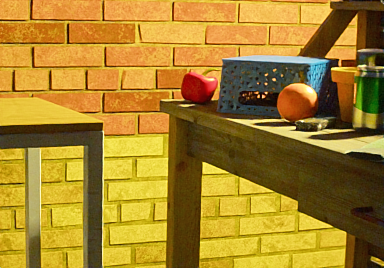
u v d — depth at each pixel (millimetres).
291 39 3067
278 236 3161
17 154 2794
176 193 2122
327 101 1944
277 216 3150
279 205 3149
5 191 2797
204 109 1942
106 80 2858
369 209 1359
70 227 2893
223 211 3071
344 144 1470
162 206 2990
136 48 2878
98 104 2861
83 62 2824
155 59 2907
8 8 2715
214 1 2955
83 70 2828
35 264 1901
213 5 2948
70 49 2802
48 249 2878
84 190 1524
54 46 2790
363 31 2247
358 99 1605
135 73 2890
